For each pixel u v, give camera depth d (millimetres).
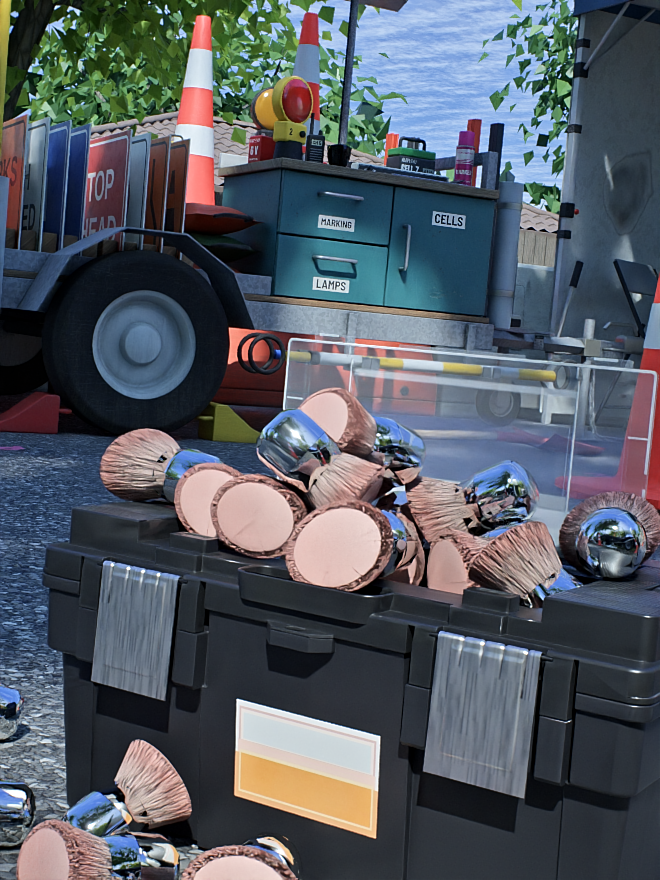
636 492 3193
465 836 803
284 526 881
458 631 791
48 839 784
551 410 6641
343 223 4414
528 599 823
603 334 6797
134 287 3914
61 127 4069
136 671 899
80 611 929
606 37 6370
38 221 4018
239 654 868
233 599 863
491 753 766
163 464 989
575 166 6551
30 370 5368
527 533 820
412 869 824
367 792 828
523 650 759
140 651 898
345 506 831
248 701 869
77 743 958
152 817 872
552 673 750
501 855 791
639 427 3314
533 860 781
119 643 907
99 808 853
